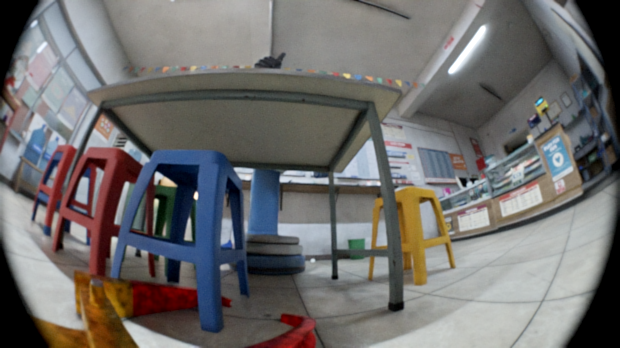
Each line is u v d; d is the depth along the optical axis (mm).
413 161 3151
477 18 1292
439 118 3930
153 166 419
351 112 727
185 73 502
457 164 3353
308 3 1857
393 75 2950
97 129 1688
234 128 818
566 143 525
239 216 665
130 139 757
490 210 1624
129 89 493
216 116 729
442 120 3925
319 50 2588
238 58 2647
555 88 1201
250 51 2548
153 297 252
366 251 601
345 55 2657
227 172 502
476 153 3709
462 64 2374
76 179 311
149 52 2108
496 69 2165
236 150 1010
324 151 1033
